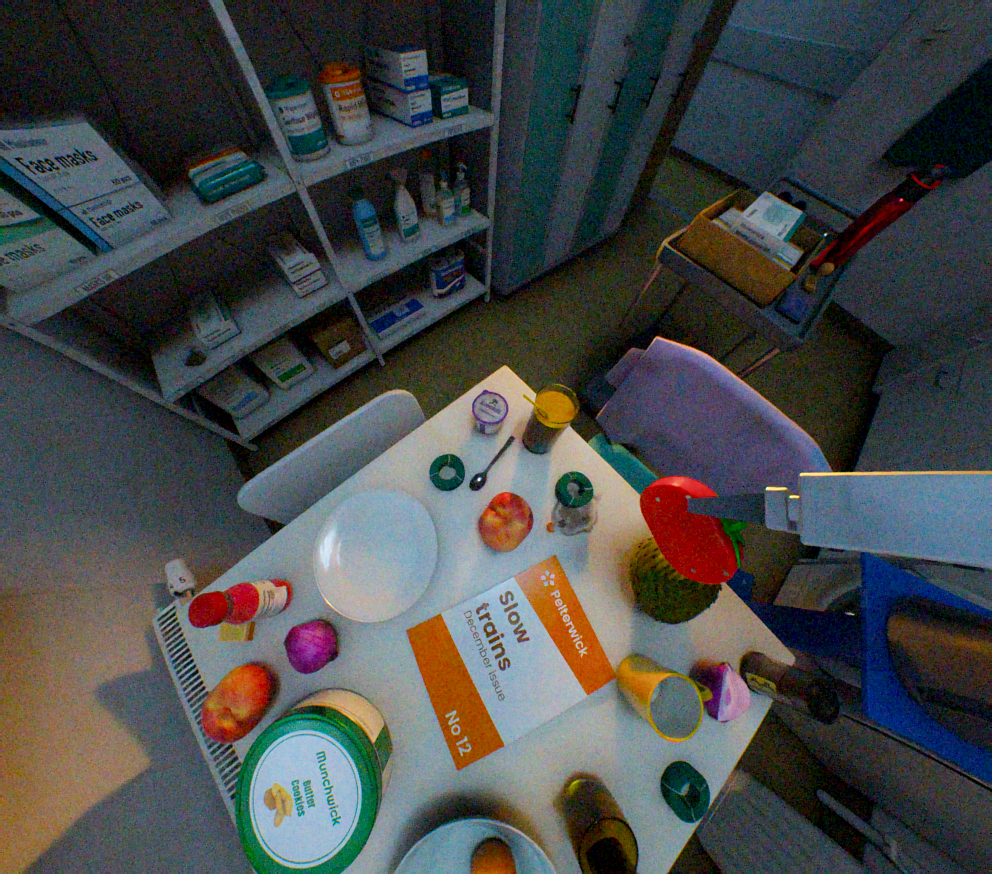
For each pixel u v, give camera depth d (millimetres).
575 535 479
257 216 939
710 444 623
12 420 441
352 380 1454
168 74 576
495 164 1029
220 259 953
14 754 262
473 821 284
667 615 361
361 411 472
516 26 689
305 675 386
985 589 589
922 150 1139
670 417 664
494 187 1110
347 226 1190
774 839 646
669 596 354
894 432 1168
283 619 414
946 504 88
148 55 545
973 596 569
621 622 428
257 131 763
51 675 310
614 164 1342
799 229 622
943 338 1297
